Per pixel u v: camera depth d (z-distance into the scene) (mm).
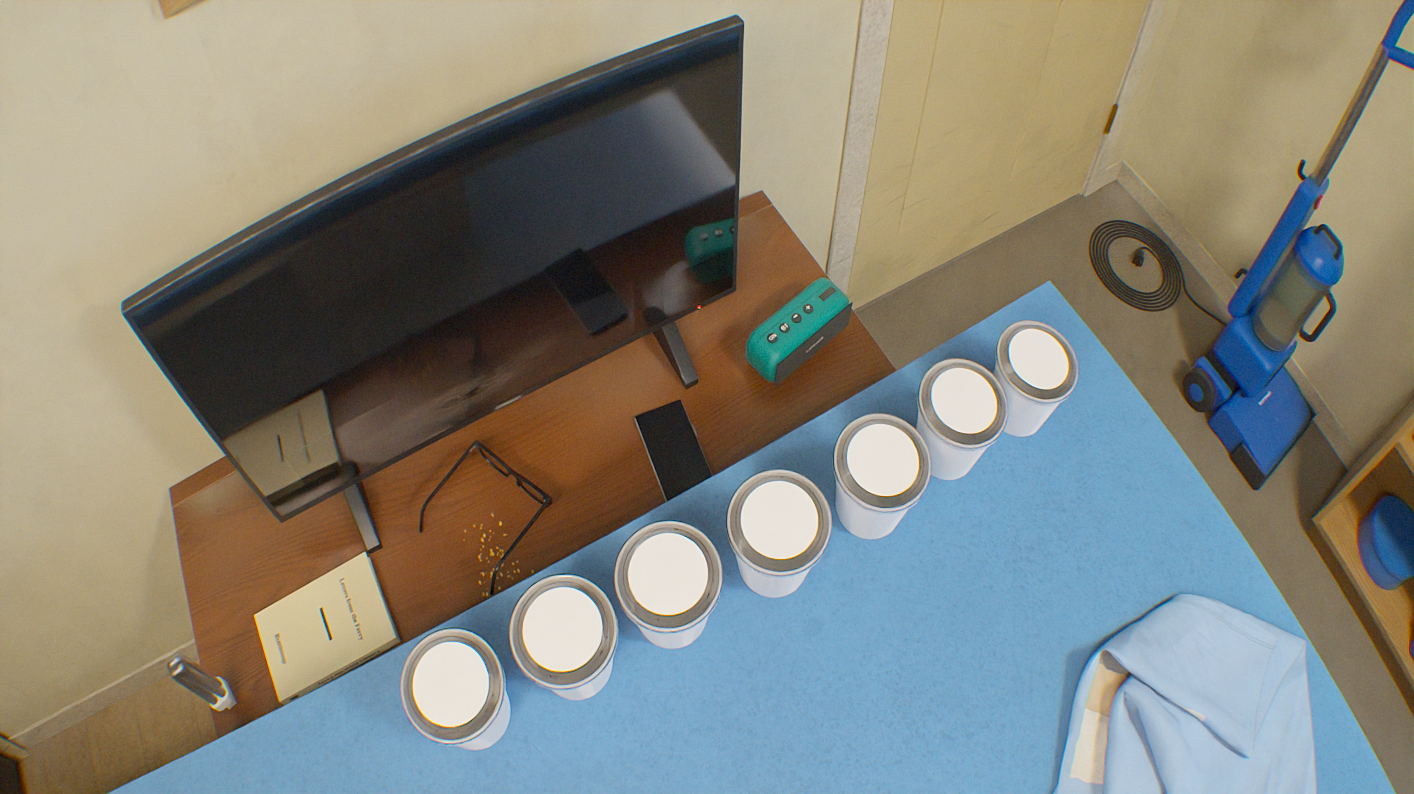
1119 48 1690
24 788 1278
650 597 724
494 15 929
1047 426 908
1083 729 719
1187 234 1969
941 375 837
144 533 1170
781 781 722
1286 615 772
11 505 949
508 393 1115
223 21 735
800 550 744
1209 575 805
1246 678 734
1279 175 1608
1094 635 780
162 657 1406
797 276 1309
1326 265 1344
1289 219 1385
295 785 708
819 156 1442
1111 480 870
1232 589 794
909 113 1483
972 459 836
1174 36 1746
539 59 1011
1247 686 729
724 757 735
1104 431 903
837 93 1346
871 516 789
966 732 738
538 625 710
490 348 1034
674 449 1146
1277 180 1619
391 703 757
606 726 751
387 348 935
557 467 1144
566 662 694
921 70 1410
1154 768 688
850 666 777
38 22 589
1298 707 713
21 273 754
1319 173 1304
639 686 771
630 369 1224
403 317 916
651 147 938
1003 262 1985
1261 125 1603
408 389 1003
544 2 953
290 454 961
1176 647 745
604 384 1211
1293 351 1603
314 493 1036
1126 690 716
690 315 1272
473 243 898
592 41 1033
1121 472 875
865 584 820
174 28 703
